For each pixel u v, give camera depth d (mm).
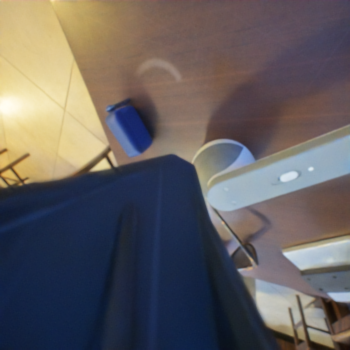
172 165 53
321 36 127
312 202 217
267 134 183
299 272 319
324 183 197
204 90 176
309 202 219
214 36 147
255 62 149
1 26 967
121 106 210
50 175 1875
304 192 212
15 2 862
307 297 1725
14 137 1636
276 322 2419
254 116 176
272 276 359
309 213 229
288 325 2345
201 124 200
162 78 182
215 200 153
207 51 155
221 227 311
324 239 249
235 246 334
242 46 145
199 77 170
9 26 952
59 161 1642
